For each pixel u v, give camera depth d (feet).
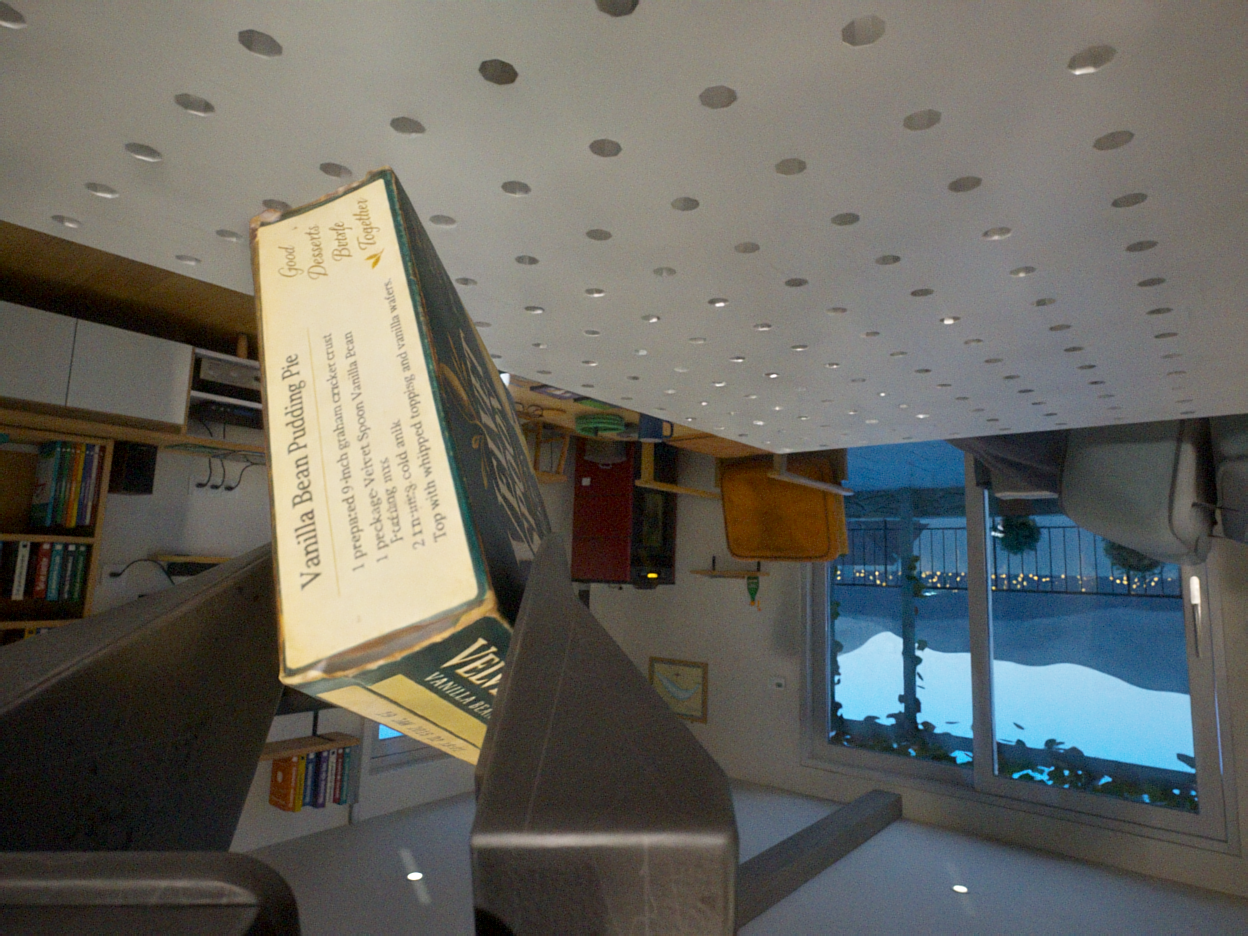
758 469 11.049
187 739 0.329
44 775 0.257
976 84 0.774
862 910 9.646
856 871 10.916
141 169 0.995
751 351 1.713
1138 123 0.832
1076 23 0.687
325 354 0.446
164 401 9.123
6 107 0.868
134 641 0.297
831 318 1.480
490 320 1.553
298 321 0.464
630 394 2.163
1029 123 0.837
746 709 15.739
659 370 1.897
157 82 0.812
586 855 0.182
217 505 10.980
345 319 0.458
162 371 9.126
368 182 0.527
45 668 0.267
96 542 8.971
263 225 0.526
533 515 0.548
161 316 9.534
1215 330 1.488
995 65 0.745
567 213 1.077
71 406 8.389
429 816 12.737
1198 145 0.871
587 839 0.181
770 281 1.303
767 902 9.559
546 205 1.056
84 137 0.924
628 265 1.253
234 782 0.364
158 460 10.411
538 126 0.869
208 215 1.120
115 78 0.808
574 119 0.853
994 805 12.622
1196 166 0.914
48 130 0.912
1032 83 0.770
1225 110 0.806
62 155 0.967
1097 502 3.252
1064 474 3.363
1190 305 1.360
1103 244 1.127
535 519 0.551
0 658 0.275
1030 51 0.724
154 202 1.085
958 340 1.592
